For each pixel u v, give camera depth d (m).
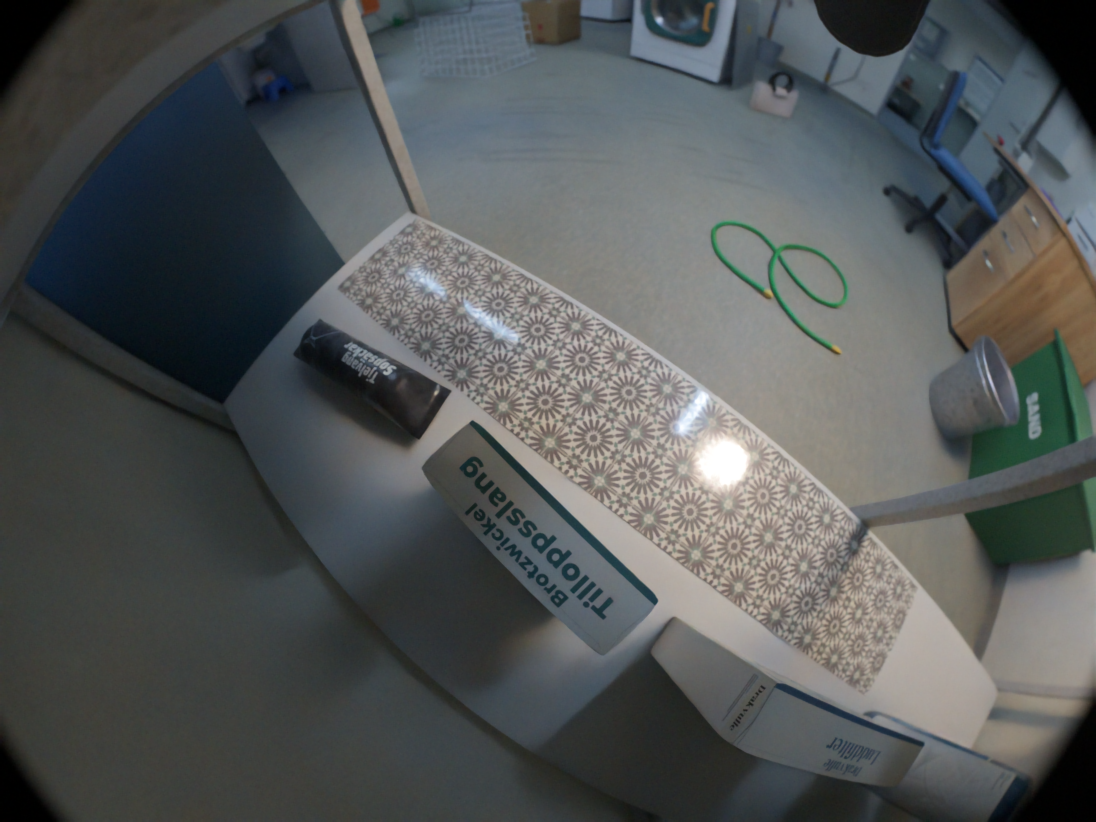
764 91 1.067
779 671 0.338
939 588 0.476
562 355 0.503
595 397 0.480
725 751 0.305
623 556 0.414
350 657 0.353
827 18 0.075
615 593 0.224
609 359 0.497
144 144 0.180
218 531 0.332
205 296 0.446
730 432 0.452
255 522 0.428
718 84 1.312
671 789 0.291
